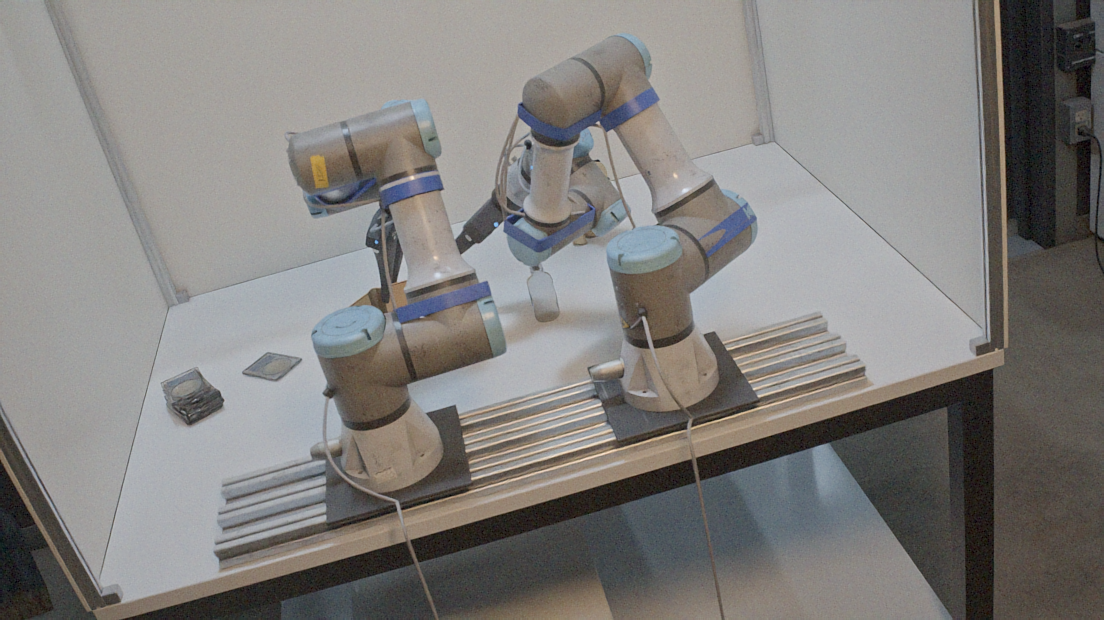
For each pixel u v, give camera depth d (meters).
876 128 1.625
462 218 2.113
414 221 1.315
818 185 1.933
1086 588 2.119
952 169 1.413
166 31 1.854
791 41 1.881
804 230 1.799
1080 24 2.884
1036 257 3.215
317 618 2.168
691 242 1.357
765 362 1.441
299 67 1.927
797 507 2.163
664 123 1.395
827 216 1.825
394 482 1.352
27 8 1.681
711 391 1.398
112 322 1.716
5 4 1.584
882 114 1.588
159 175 1.964
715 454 1.406
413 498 1.336
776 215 1.866
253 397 1.701
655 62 2.045
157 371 1.844
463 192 2.090
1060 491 2.368
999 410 2.652
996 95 1.240
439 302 1.306
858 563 1.997
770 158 2.074
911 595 1.903
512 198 1.589
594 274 1.817
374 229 1.633
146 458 1.610
